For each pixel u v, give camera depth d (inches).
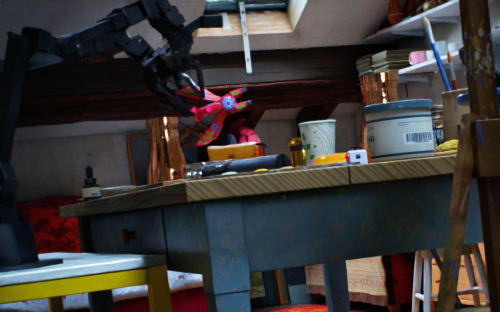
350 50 271.49
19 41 78.98
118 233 92.16
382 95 88.04
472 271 205.04
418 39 265.09
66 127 273.21
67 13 230.63
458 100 74.06
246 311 64.52
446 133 83.27
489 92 61.12
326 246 67.03
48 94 245.15
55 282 70.12
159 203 67.66
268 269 65.68
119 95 250.75
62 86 246.26
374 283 243.38
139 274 72.36
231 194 62.25
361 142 88.95
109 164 281.22
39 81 244.42
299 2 253.04
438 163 66.99
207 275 64.51
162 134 107.90
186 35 90.30
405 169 66.19
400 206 68.84
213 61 258.82
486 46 61.06
